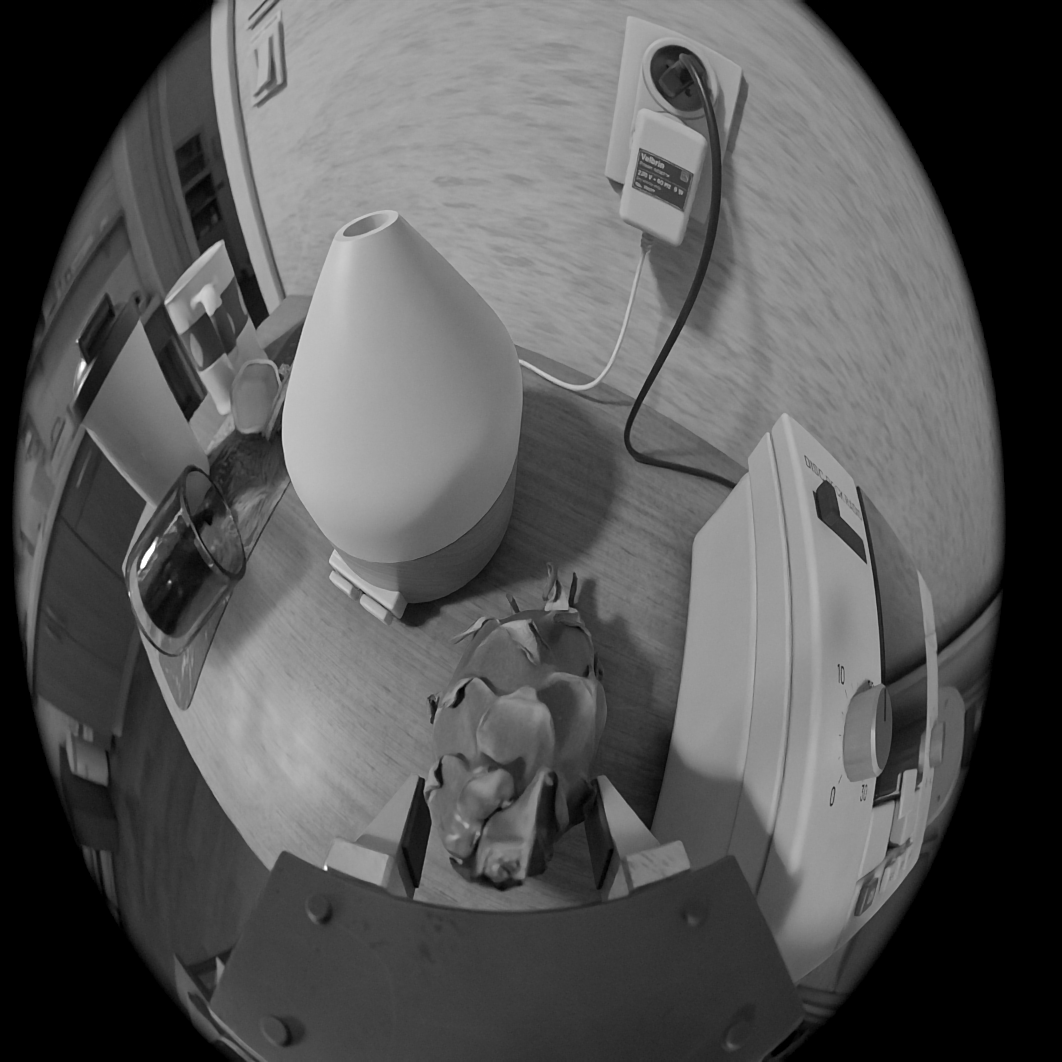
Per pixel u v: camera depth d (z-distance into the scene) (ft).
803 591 0.269
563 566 0.669
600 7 0.221
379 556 0.429
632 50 0.273
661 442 0.831
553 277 0.796
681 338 0.738
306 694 0.522
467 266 0.870
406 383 0.329
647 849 0.212
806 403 0.607
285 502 0.690
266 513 0.670
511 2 0.257
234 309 0.661
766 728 0.265
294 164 0.671
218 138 3.228
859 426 0.501
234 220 5.958
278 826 0.397
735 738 0.320
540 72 0.394
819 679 0.206
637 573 0.671
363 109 0.522
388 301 0.297
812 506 0.296
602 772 0.507
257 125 0.499
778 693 0.265
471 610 0.622
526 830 0.203
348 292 0.282
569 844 0.451
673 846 0.203
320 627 0.580
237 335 0.707
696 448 0.837
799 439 0.348
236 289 0.654
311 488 0.356
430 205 0.748
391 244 0.283
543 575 0.659
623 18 0.225
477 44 0.361
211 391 0.728
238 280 6.887
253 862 1.837
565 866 0.433
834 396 0.525
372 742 0.505
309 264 1.043
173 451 0.506
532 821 0.205
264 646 0.546
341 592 0.615
